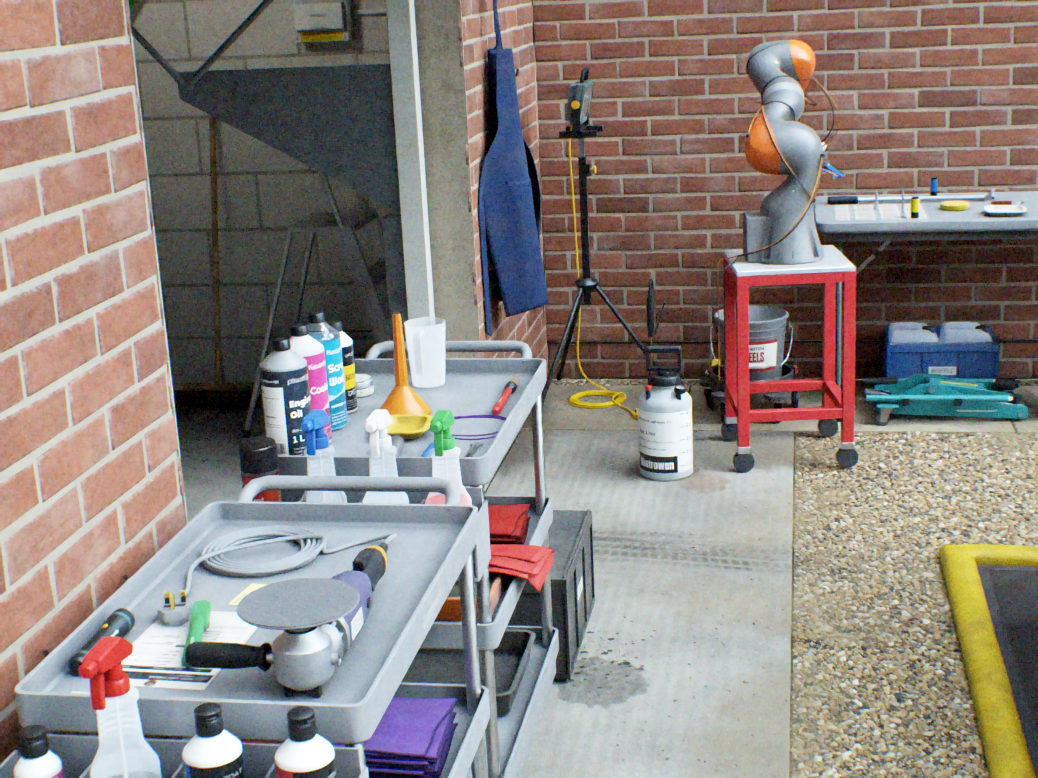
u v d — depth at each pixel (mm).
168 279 6243
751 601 4038
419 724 2362
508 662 3365
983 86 5687
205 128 6039
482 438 2866
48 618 2105
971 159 5764
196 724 1744
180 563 2334
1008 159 5744
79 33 2188
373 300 5471
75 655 1969
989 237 5219
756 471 5043
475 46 4854
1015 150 5728
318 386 2836
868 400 5439
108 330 2279
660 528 4585
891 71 5727
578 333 5969
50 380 2104
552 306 6205
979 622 3751
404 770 2273
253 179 6063
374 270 5633
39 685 1921
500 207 4998
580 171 5664
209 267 6198
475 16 4868
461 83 4706
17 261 2014
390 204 4810
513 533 3169
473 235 4832
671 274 6084
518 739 2968
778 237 4916
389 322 4898
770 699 3509
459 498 2451
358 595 1876
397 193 4796
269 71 4759
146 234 2420
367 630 2066
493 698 2789
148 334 2425
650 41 5847
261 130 4816
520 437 5526
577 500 4856
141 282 2401
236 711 1809
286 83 4760
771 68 5081
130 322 2354
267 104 4789
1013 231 5200
